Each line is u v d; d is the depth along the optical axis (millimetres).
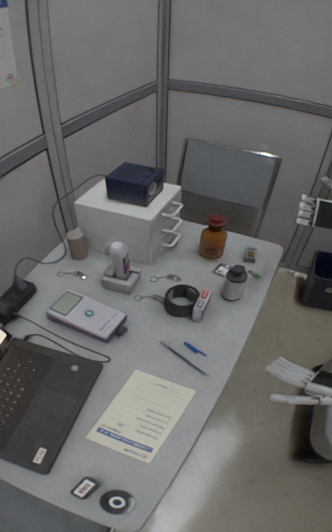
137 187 864
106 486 581
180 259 1047
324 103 1159
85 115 1001
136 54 1068
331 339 1657
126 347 832
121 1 819
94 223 968
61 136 950
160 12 1024
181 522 1021
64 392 724
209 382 768
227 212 1808
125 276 926
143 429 681
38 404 698
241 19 986
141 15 951
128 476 601
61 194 1083
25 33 620
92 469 609
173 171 1724
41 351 798
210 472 1190
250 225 1818
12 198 893
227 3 942
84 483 529
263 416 1374
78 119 980
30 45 656
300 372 677
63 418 678
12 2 520
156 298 934
